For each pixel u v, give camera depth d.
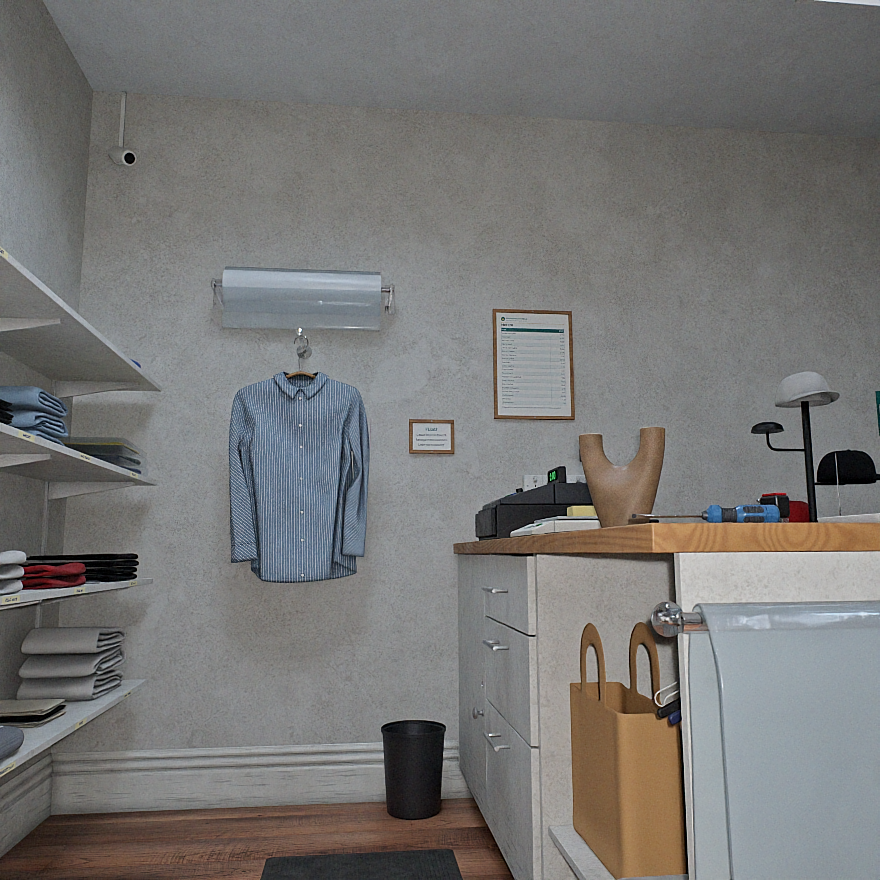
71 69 2.829
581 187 3.247
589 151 3.275
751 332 3.242
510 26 2.705
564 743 1.701
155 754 2.734
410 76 2.986
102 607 2.794
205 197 3.054
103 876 2.148
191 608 2.829
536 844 1.683
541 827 1.681
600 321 3.171
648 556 1.783
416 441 3.006
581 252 3.205
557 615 1.739
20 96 2.405
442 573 2.952
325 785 2.777
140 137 3.058
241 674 2.816
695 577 0.983
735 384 3.201
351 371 3.022
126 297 2.962
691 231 3.277
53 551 2.715
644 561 1.780
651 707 1.509
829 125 3.343
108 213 3.001
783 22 2.689
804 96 3.128
